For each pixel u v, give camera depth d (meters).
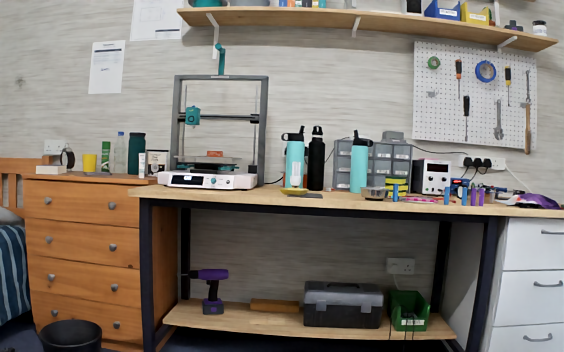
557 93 1.896
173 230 1.990
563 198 1.935
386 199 1.477
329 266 2.045
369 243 2.024
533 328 1.375
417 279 2.021
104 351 1.705
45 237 1.687
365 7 1.938
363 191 1.409
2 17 2.068
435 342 1.984
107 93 2.056
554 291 1.360
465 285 1.716
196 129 2.038
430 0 1.911
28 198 1.680
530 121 1.881
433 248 2.005
